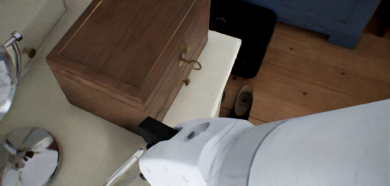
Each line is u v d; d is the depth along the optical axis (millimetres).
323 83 1563
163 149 249
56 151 582
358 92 1544
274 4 1609
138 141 606
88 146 600
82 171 580
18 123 619
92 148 599
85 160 589
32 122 620
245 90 1505
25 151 564
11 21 618
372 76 1584
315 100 1521
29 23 621
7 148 524
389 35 1698
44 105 636
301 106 1506
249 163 173
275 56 1628
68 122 621
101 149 598
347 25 1554
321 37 1685
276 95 1530
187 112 634
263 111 1492
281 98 1523
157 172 256
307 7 1558
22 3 638
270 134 176
